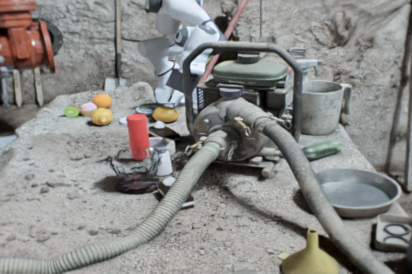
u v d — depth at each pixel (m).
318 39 4.053
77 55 4.769
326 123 1.854
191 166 1.333
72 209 1.447
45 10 4.581
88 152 1.798
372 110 3.262
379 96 3.216
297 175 1.286
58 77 4.820
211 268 1.149
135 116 1.632
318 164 1.668
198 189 1.531
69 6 4.580
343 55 3.439
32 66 3.457
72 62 4.797
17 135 1.983
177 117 2.025
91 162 1.724
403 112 3.271
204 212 1.414
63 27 4.643
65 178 1.599
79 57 4.774
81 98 2.257
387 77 3.158
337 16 3.941
